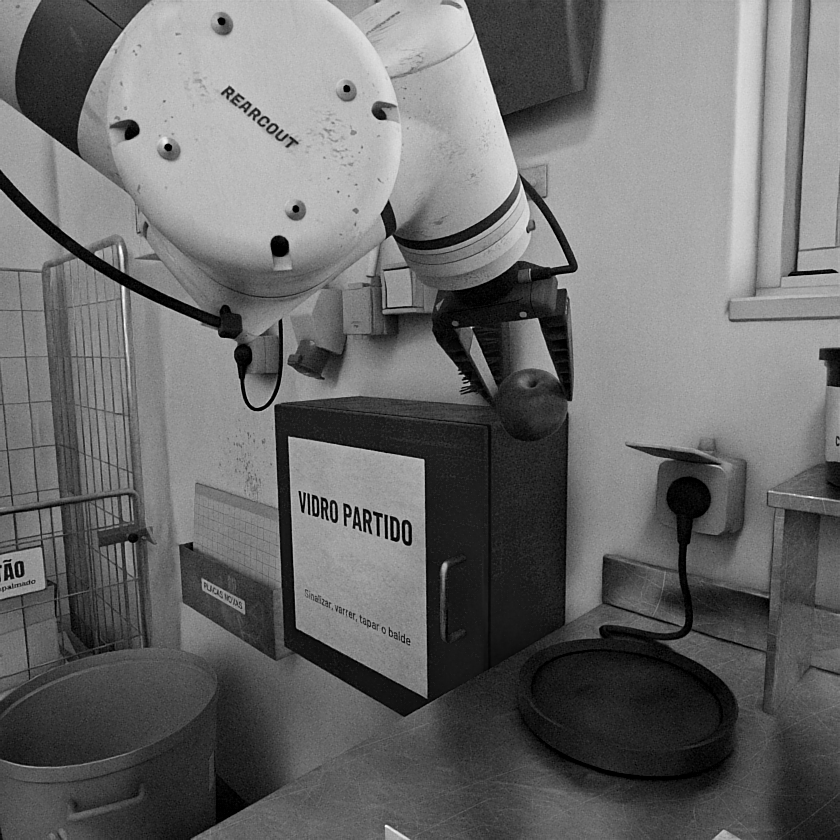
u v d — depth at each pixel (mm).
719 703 541
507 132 838
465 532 728
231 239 215
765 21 679
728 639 681
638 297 733
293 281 262
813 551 598
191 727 1200
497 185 416
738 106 643
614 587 772
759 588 668
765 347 643
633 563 752
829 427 524
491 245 439
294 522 980
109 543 1572
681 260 694
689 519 642
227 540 1473
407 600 810
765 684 547
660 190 703
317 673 1287
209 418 1513
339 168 219
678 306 701
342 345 1110
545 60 728
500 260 454
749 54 654
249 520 1403
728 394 672
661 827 422
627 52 714
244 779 1567
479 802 448
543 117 798
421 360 992
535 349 840
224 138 210
